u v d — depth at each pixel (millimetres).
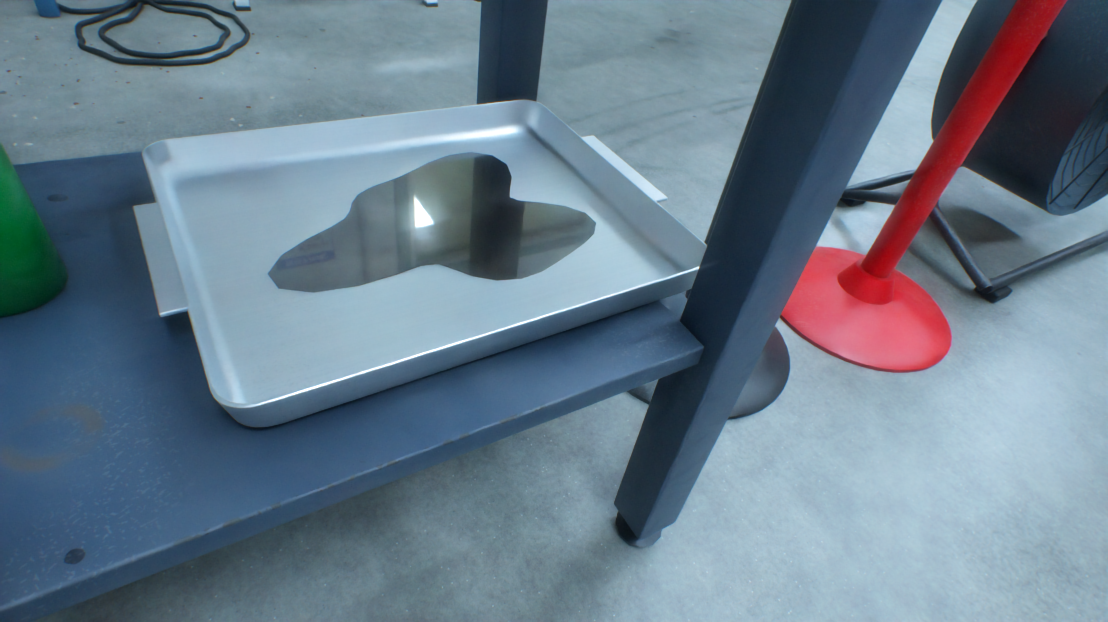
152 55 1313
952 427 859
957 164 840
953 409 886
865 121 346
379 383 371
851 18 304
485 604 595
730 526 695
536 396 400
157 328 397
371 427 365
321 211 507
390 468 352
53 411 344
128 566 294
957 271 1159
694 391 487
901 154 1517
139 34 1394
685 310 471
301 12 1633
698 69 1752
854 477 771
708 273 438
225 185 514
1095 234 1347
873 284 967
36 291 389
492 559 628
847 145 353
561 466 721
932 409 879
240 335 399
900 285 1042
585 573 631
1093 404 937
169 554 304
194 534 306
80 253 436
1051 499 791
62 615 540
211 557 591
